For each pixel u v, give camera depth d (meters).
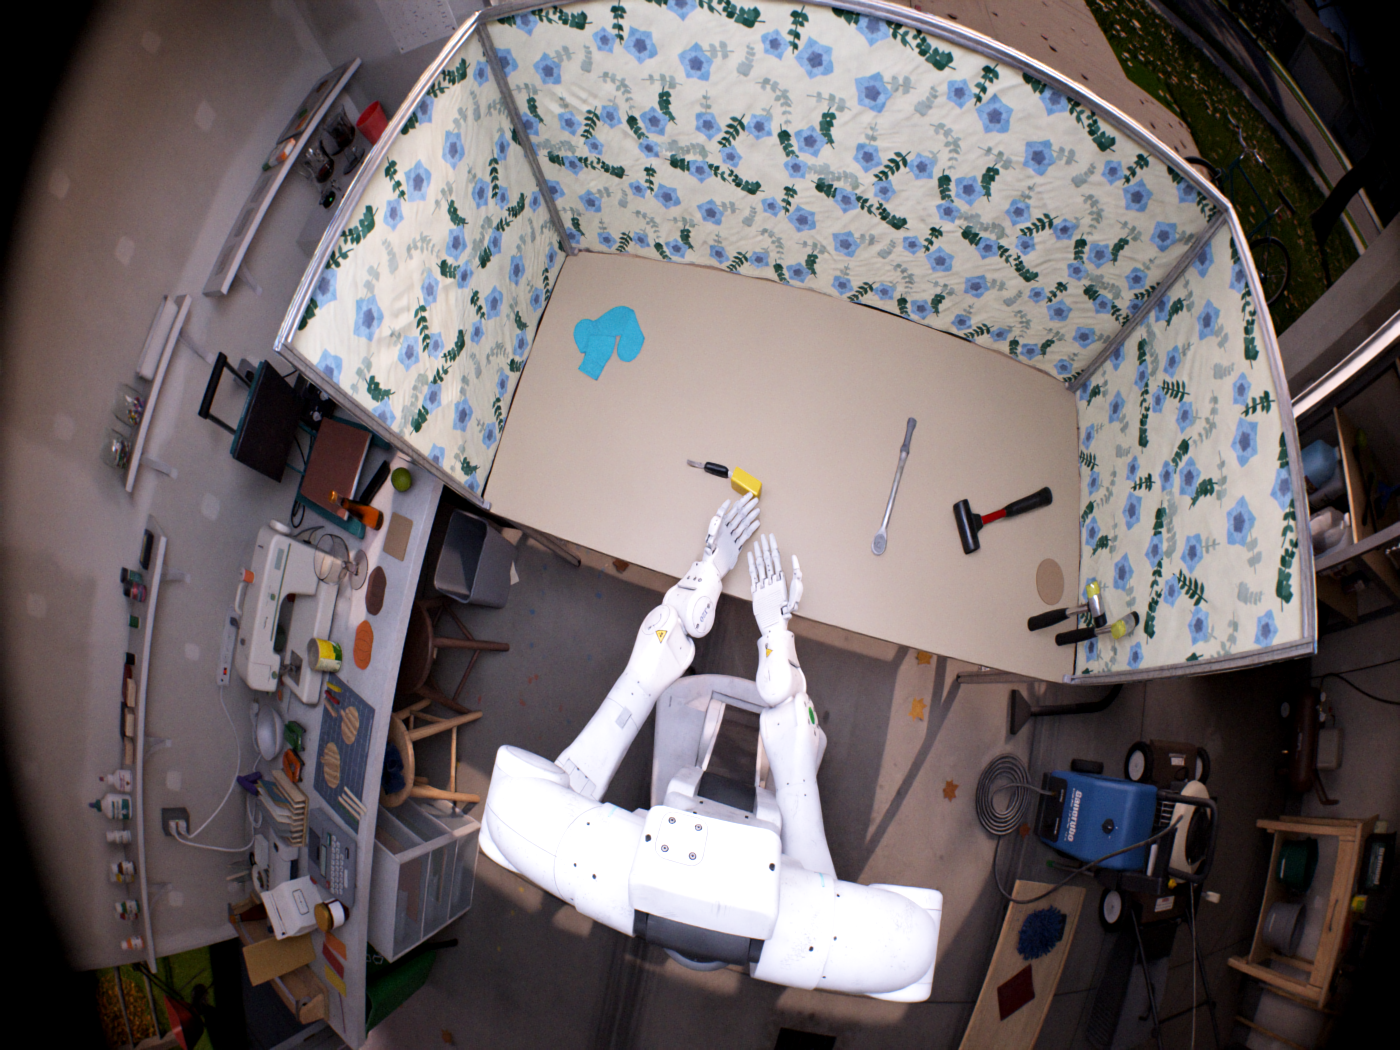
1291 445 0.318
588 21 0.695
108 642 0.446
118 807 0.356
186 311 0.593
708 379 1.196
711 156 0.952
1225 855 1.134
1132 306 0.784
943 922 1.378
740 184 0.997
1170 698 1.434
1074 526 1.019
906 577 1.036
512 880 1.544
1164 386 0.696
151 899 0.426
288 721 0.986
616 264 1.318
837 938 0.336
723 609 1.751
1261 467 0.400
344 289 0.602
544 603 1.811
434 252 0.810
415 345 0.819
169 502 0.689
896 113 0.718
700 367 1.206
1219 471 0.514
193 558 0.795
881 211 0.935
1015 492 1.058
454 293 0.907
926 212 0.887
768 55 0.703
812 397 1.161
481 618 1.816
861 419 1.137
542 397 1.228
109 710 0.422
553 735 1.682
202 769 0.782
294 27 0.688
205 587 0.847
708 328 1.233
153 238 0.474
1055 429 1.087
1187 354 0.614
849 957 0.328
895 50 0.611
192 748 0.750
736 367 1.198
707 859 0.322
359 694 1.028
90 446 0.376
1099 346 0.943
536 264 1.202
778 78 0.740
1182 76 2.711
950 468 1.088
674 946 0.319
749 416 1.162
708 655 1.715
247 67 0.589
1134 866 0.899
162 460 0.649
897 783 1.540
